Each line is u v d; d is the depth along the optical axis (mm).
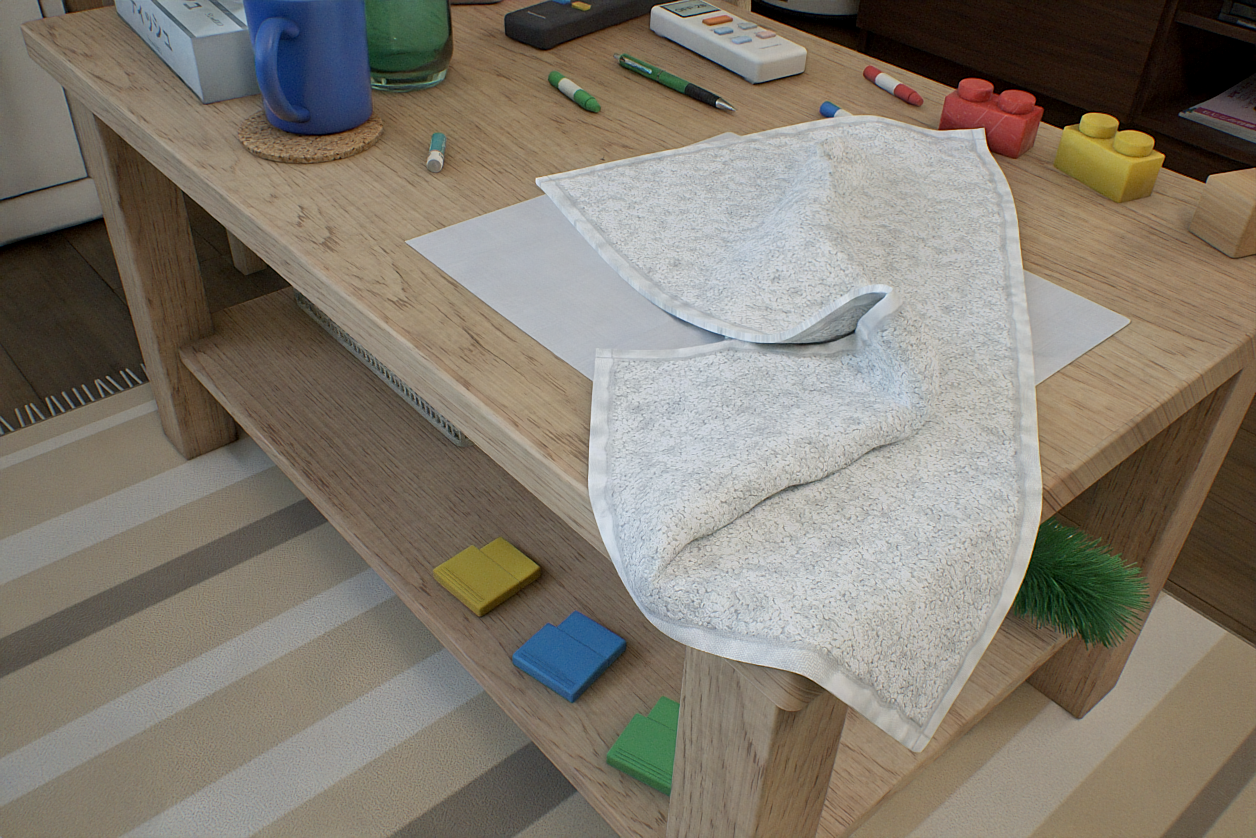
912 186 753
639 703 792
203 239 1578
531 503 953
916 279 654
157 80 862
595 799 736
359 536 914
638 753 746
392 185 736
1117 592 777
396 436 1018
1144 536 842
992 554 485
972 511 494
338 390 1070
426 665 987
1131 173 740
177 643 997
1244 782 922
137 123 802
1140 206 751
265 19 715
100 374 1318
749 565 463
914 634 457
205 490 1157
